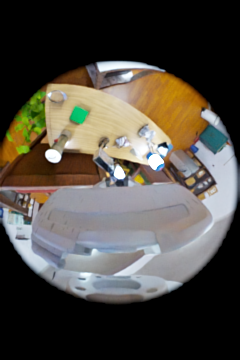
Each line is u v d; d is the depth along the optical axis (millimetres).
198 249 544
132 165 917
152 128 323
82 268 1187
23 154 219
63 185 266
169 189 70
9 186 101
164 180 789
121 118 251
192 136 1078
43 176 234
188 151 1469
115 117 242
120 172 134
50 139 214
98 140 325
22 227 666
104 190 77
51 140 220
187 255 632
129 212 52
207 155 1080
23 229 675
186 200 51
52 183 243
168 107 546
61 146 174
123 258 1670
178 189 68
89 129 259
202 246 520
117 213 53
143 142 409
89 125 243
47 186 225
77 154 469
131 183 109
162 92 361
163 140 418
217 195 835
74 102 137
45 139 544
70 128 221
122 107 205
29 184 177
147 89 358
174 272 432
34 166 245
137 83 300
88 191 77
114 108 204
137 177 1162
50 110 117
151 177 642
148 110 614
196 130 890
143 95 433
